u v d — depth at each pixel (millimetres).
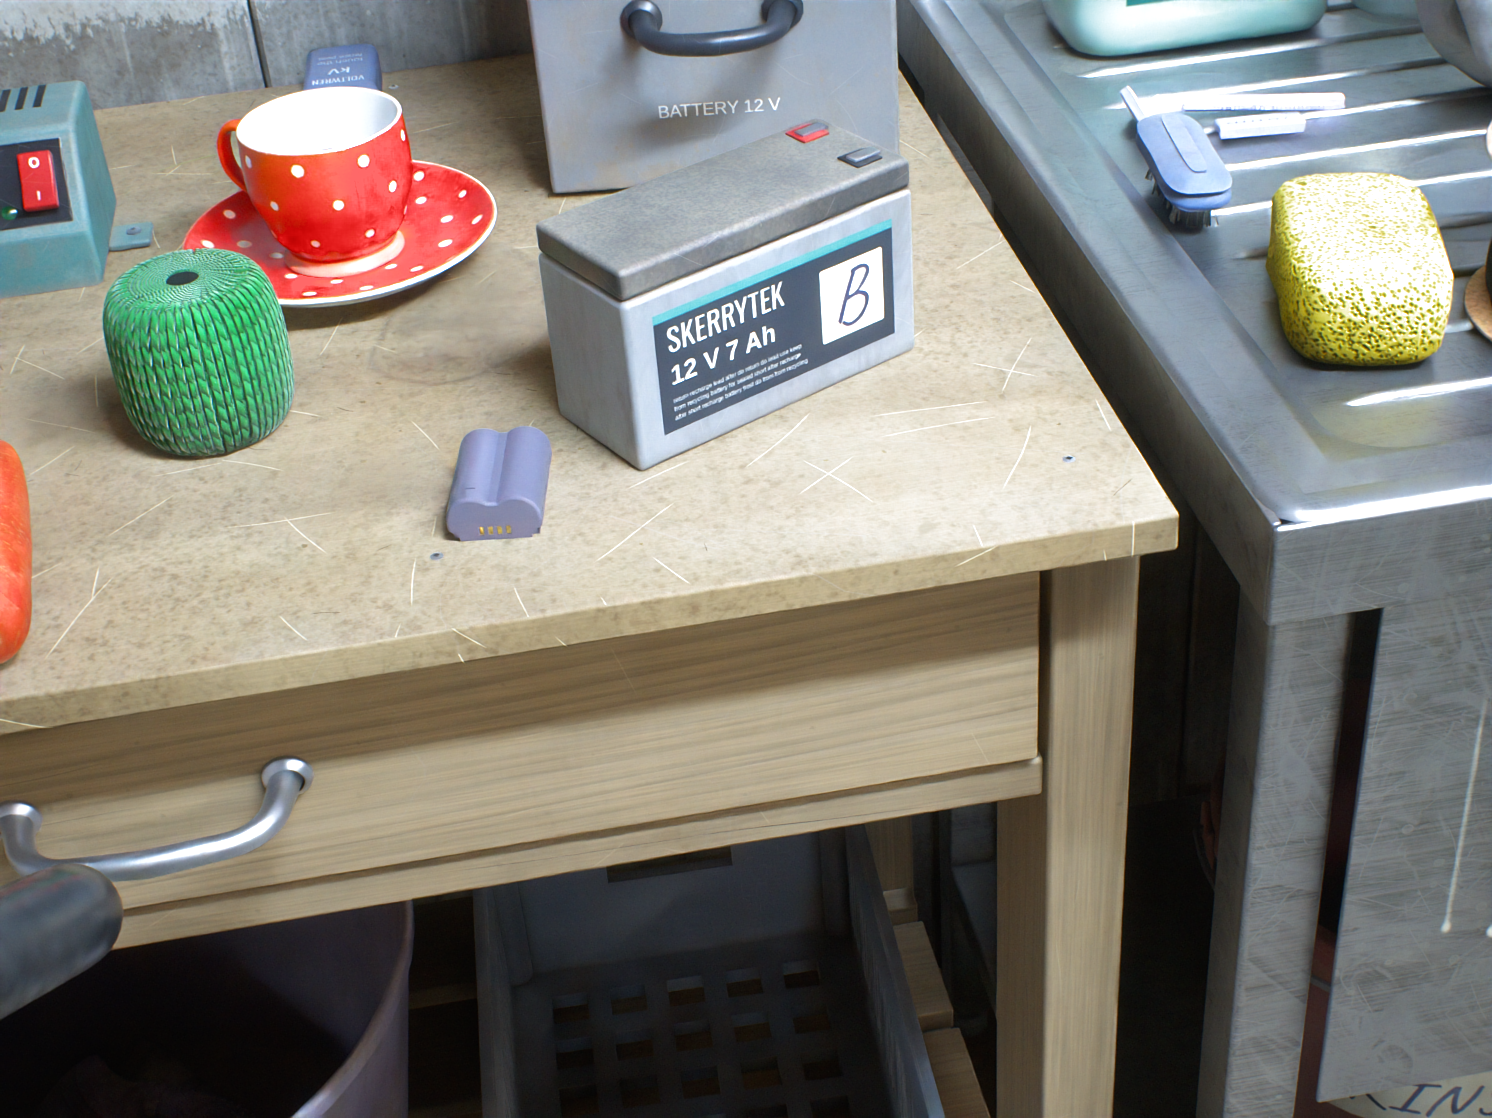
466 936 1586
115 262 1076
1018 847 1016
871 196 883
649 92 1063
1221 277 948
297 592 822
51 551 859
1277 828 897
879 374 926
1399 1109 1277
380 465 894
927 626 870
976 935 1574
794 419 900
